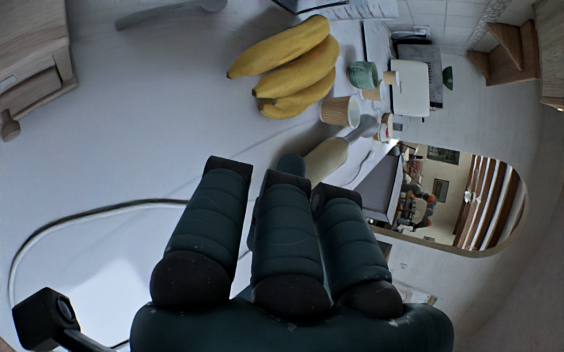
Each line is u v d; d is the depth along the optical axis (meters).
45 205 0.101
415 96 0.750
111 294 0.156
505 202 1.771
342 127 0.478
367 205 1.426
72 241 0.124
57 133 0.103
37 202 0.094
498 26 0.326
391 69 0.766
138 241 0.181
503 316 0.974
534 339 0.411
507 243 1.084
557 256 0.510
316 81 0.230
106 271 0.152
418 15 0.531
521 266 0.951
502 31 0.324
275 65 0.202
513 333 0.690
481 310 1.312
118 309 0.161
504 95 0.813
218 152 0.242
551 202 0.679
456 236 4.671
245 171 0.080
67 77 0.088
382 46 0.698
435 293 1.712
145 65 0.151
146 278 0.190
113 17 0.108
